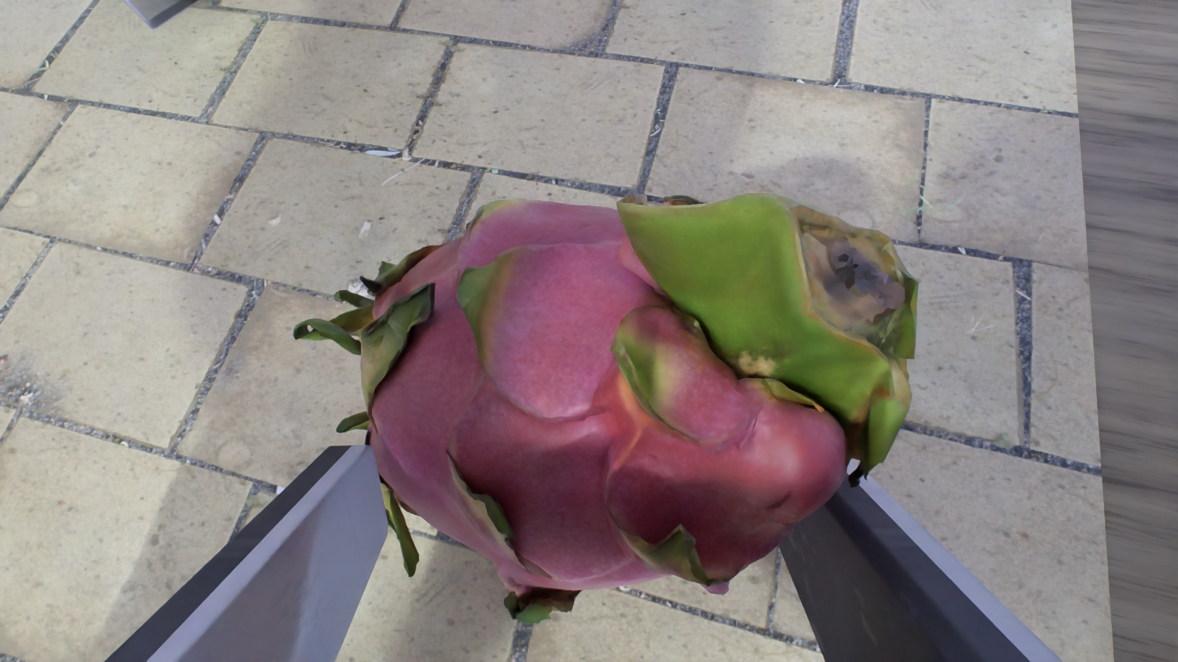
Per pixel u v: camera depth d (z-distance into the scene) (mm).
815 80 182
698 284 57
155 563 143
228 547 63
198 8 222
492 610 132
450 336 74
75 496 151
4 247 185
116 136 200
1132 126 166
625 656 126
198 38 216
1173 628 120
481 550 83
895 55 183
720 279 54
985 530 129
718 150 175
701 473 54
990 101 173
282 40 211
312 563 71
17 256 184
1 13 232
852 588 67
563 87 190
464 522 78
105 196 190
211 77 207
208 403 158
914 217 160
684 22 196
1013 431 136
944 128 171
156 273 176
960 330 147
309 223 178
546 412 60
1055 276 150
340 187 182
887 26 188
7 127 207
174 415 157
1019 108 171
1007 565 126
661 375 52
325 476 79
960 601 54
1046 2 185
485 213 88
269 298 169
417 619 132
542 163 179
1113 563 125
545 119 186
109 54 217
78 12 228
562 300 65
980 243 155
